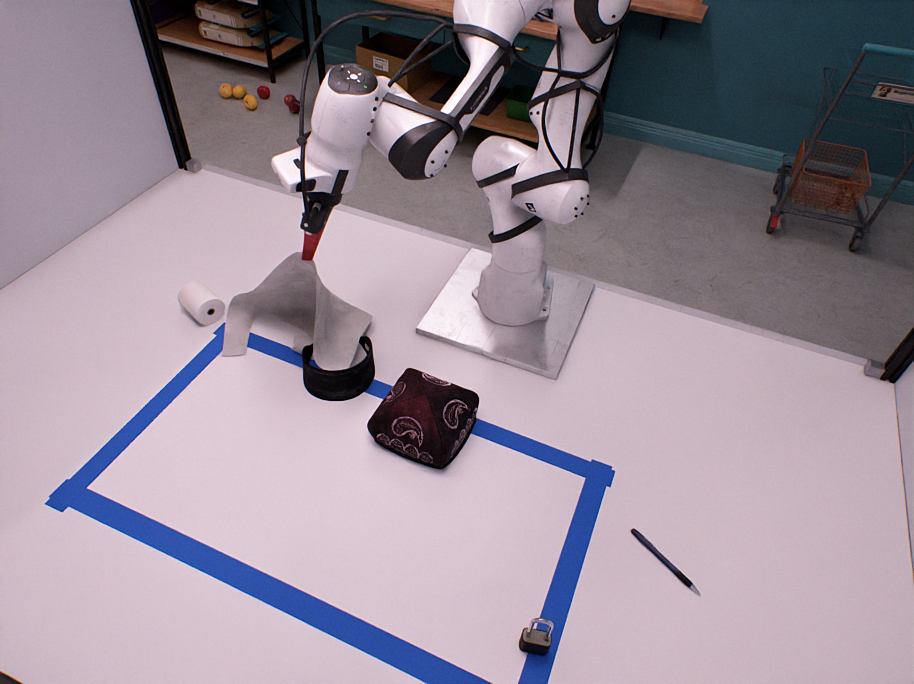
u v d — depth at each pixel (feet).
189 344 4.507
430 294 5.014
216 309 4.617
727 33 11.020
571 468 3.943
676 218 10.883
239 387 4.258
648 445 4.098
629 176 11.774
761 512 3.800
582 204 3.906
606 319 4.916
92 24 4.825
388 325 4.745
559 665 3.140
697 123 12.160
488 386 4.376
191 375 4.308
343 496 3.726
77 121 4.954
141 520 3.560
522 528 3.642
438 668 3.101
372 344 4.599
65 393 4.151
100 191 5.348
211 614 3.225
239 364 4.400
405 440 3.793
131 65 5.251
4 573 3.323
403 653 3.140
